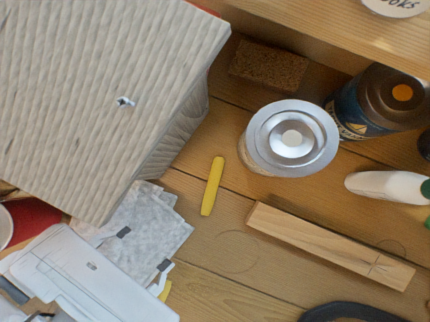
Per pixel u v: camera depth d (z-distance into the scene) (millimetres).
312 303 413
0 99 191
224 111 426
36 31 178
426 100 313
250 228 418
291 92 411
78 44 176
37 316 289
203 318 412
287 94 425
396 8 206
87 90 182
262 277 415
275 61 400
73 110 186
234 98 427
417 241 417
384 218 419
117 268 308
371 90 314
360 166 422
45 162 197
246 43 401
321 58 413
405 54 226
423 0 195
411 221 419
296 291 414
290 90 406
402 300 414
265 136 312
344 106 345
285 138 310
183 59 170
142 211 395
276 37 405
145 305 299
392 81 314
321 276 415
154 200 399
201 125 425
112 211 205
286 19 236
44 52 180
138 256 396
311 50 403
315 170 306
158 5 165
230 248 417
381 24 227
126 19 169
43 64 182
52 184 200
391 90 314
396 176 308
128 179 192
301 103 309
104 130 186
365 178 362
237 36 431
